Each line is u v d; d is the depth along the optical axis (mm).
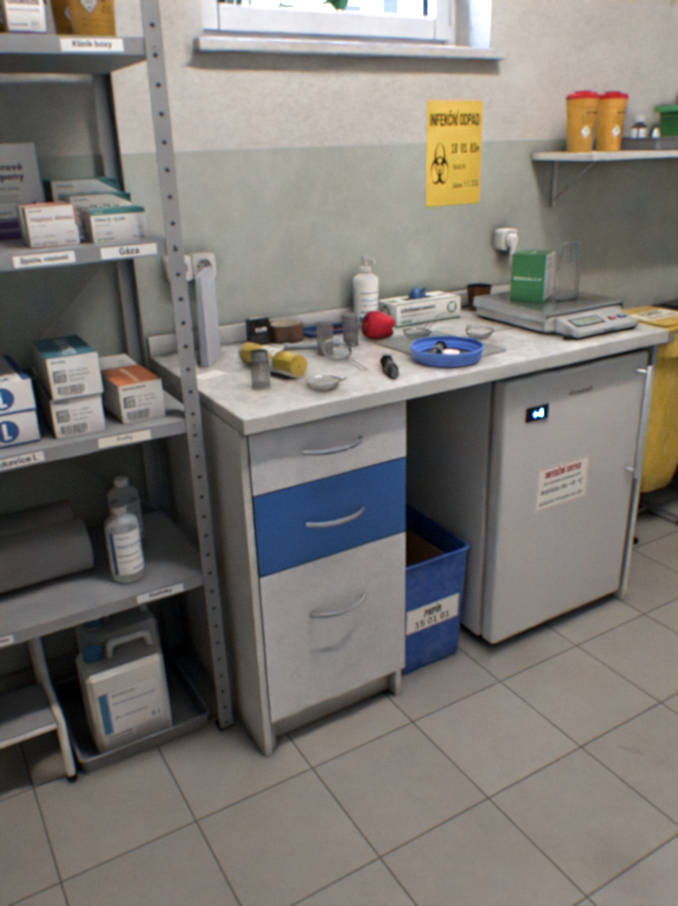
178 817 1738
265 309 2158
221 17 1981
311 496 1716
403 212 2288
